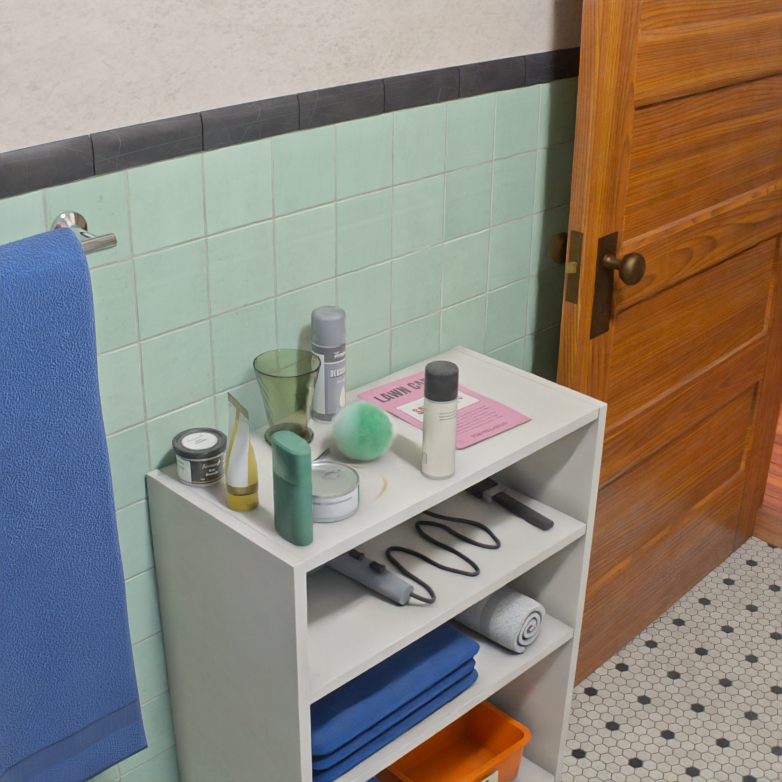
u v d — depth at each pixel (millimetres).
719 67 1951
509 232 1881
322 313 1566
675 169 1967
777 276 2423
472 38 1673
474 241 1824
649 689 2317
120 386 1428
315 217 1567
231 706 1533
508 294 1934
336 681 1445
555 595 1865
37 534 1285
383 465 1522
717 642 2451
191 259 1442
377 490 1465
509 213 1864
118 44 1268
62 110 1247
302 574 1326
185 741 1678
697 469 2442
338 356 1583
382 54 1558
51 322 1207
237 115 1414
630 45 1721
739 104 2075
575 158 1759
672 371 2200
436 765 2027
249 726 1515
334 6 1470
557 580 1851
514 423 1627
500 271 1897
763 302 2434
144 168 1346
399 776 1871
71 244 1209
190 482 1465
